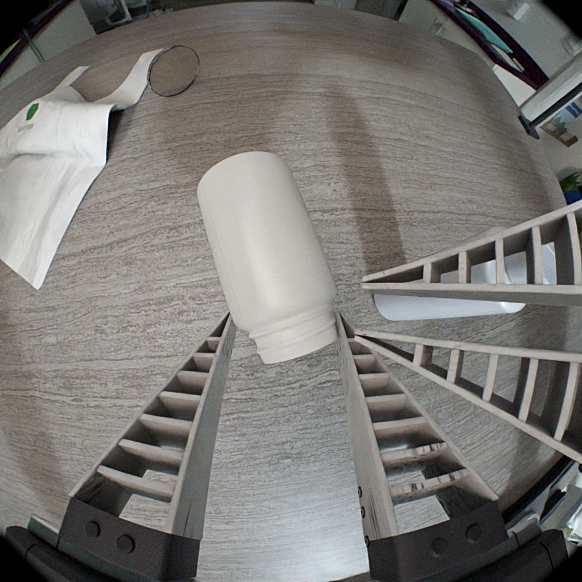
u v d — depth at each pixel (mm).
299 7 320
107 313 205
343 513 205
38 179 202
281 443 211
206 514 188
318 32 304
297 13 313
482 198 286
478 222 277
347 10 341
